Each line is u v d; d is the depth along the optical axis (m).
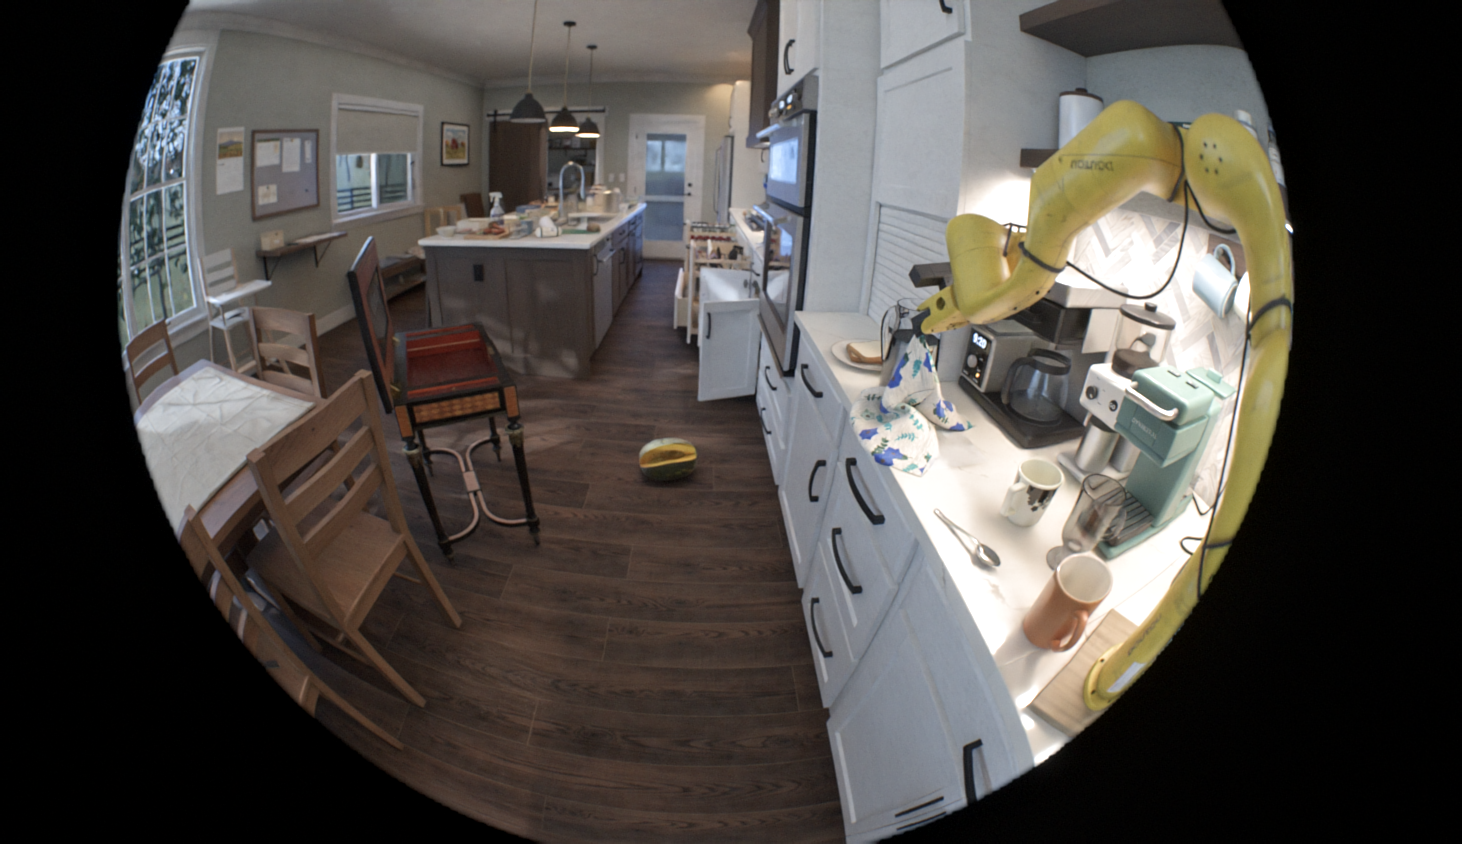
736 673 1.022
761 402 2.383
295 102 2.525
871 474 0.821
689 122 6.370
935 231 1.066
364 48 3.256
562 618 1.180
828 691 0.789
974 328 0.932
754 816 0.495
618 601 1.287
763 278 2.289
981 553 0.475
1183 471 0.354
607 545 1.550
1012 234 0.505
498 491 1.772
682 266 6.418
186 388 0.739
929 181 1.064
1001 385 0.873
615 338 3.681
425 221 4.949
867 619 0.702
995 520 0.538
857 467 0.902
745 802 0.553
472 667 0.903
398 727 0.554
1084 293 0.623
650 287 5.263
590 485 1.903
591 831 0.385
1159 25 0.445
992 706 0.278
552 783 0.557
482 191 6.563
